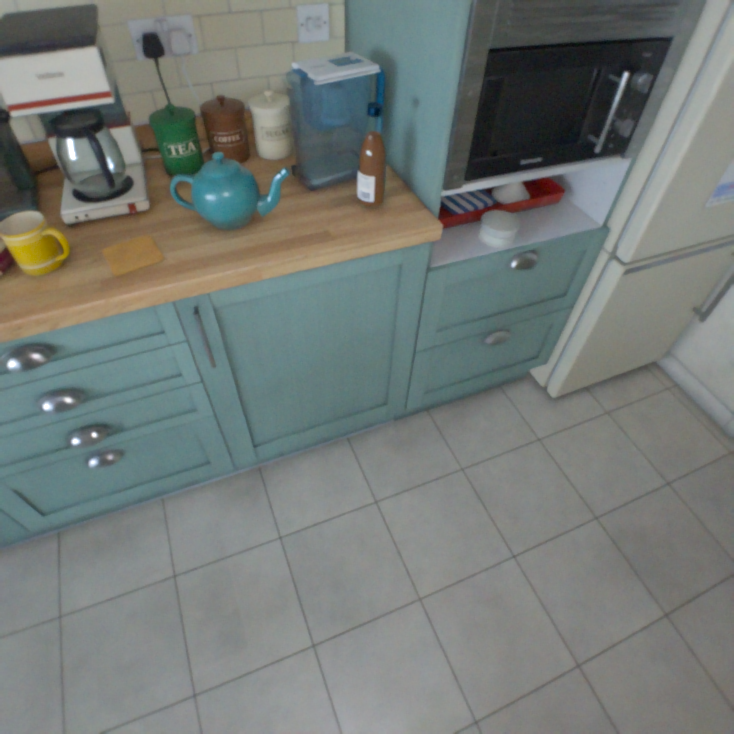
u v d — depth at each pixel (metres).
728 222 1.386
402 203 1.087
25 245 0.837
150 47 1.064
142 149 1.236
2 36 0.771
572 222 1.350
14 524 1.265
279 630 1.317
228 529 1.501
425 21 0.880
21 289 0.864
